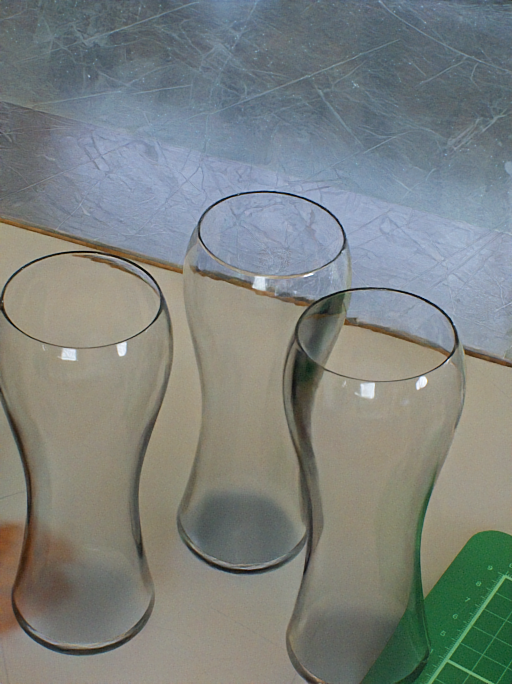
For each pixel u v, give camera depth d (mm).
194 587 545
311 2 933
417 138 811
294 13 919
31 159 760
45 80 825
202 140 787
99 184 746
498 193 768
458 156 799
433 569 561
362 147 799
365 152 795
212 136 791
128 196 740
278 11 920
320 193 755
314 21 913
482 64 885
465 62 885
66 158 763
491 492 596
